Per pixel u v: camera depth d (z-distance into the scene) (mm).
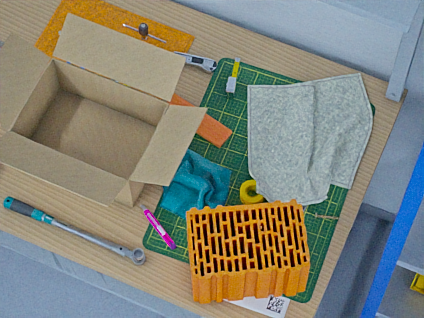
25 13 3127
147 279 2770
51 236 2822
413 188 2390
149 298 3493
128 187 2754
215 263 2646
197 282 2621
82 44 2855
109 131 2953
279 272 2594
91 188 2657
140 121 2967
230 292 2684
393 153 3408
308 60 3058
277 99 2995
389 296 3119
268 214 2665
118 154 2922
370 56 3012
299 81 3025
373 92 3013
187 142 2700
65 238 2819
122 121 2967
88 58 2852
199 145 2937
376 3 2278
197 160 2876
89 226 2834
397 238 2634
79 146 2933
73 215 2848
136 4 3141
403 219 2536
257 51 3071
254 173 2885
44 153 2729
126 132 2952
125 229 2831
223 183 2862
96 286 3529
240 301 2744
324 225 2834
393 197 3655
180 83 3025
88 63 2852
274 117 2970
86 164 2728
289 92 3002
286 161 2911
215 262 2640
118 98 2911
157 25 3105
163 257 2796
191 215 2663
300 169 2893
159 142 2746
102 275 3527
